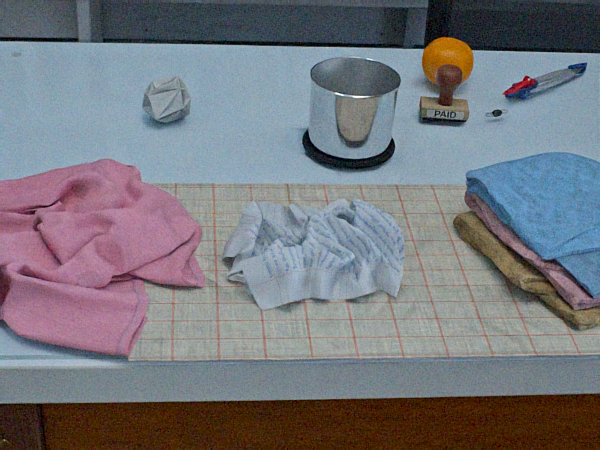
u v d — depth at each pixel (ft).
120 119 3.552
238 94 3.761
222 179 3.267
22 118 3.518
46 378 2.527
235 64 3.970
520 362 2.636
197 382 2.577
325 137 3.323
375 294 2.782
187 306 2.690
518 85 3.812
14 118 3.515
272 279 2.695
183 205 3.086
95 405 2.672
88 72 3.838
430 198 3.203
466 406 2.792
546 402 2.811
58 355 2.538
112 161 3.153
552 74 3.975
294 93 3.795
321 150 3.360
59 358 2.529
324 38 8.282
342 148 3.315
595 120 3.767
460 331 2.673
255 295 2.704
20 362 2.508
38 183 3.048
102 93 3.705
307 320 2.673
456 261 2.932
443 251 2.969
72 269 2.644
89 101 3.648
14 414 2.604
